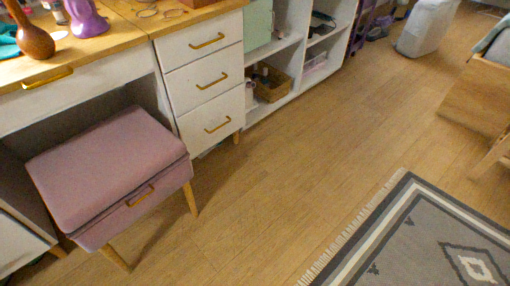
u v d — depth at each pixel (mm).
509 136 1060
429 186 1244
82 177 755
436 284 960
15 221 795
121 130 884
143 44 762
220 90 1080
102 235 766
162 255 1065
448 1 1743
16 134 1135
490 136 1438
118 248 1088
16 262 867
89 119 1320
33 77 613
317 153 1409
